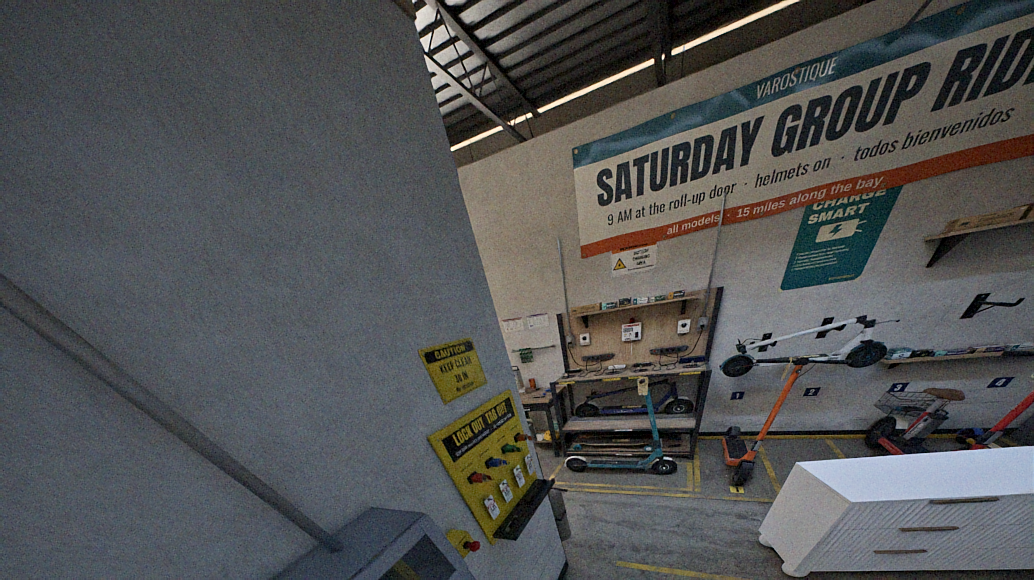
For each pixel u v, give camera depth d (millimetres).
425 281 667
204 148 350
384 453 623
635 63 4038
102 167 292
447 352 753
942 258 1972
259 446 431
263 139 396
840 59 1569
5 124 250
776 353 2631
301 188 440
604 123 1953
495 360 959
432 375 716
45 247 271
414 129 597
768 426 2255
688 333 2686
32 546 283
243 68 371
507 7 2990
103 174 293
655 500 2577
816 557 1544
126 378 283
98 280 298
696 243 2253
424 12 2869
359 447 571
